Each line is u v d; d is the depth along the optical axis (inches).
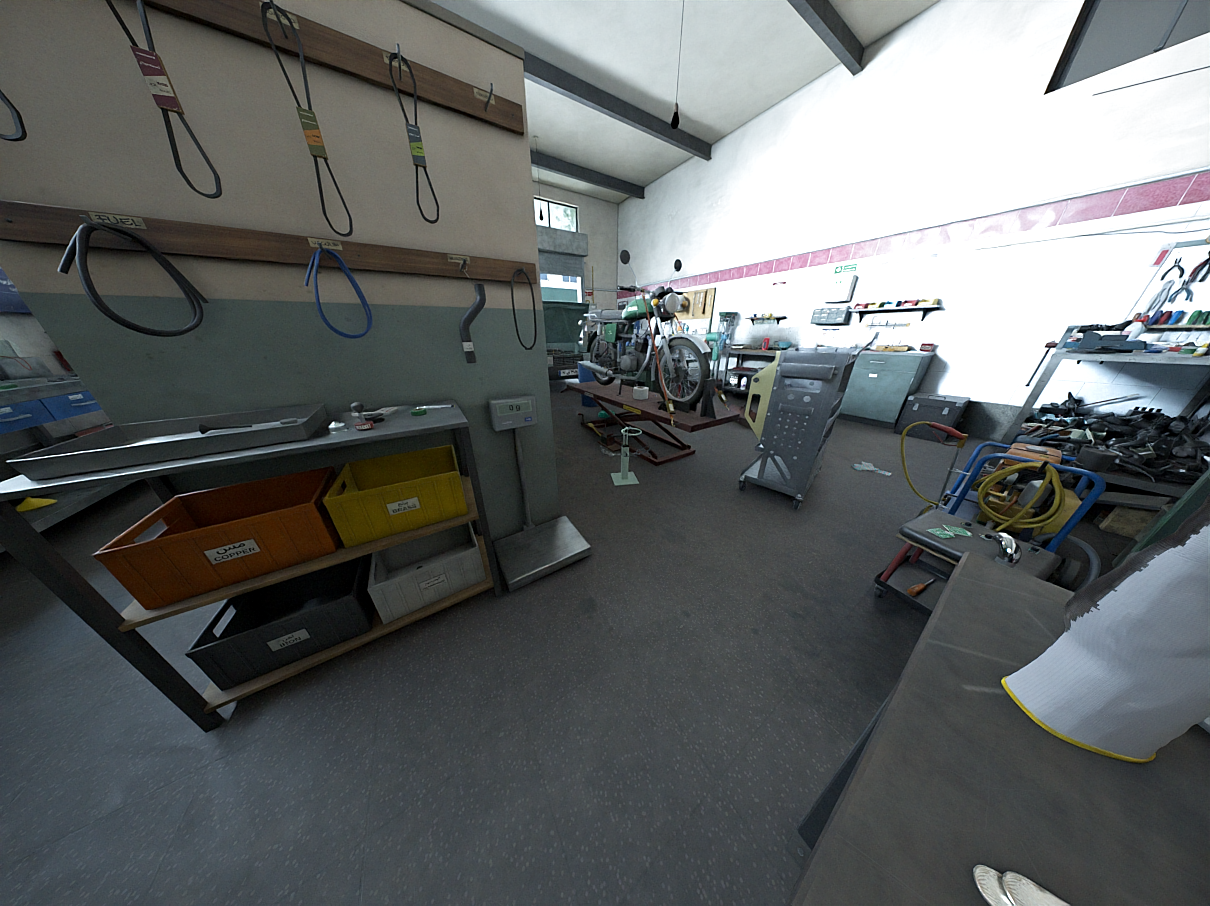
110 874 24.77
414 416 40.23
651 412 93.02
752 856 25.38
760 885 24.05
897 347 131.57
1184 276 83.55
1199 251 81.35
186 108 28.47
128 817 27.70
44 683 38.45
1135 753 7.56
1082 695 7.70
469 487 50.99
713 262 207.45
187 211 30.36
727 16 112.92
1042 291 102.98
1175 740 8.09
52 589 24.17
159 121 27.95
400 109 36.04
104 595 51.41
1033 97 97.16
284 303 36.07
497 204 44.57
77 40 24.83
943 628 11.16
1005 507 51.40
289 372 38.30
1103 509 73.51
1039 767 7.61
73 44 24.79
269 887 24.14
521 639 43.48
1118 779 7.40
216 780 29.96
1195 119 78.99
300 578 44.38
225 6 27.36
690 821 27.22
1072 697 7.85
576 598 50.10
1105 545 61.34
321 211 35.29
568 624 45.66
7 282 83.19
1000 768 7.60
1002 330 111.67
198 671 39.68
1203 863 6.23
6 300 82.03
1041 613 11.72
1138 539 53.00
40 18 23.80
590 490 84.22
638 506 76.33
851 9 110.80
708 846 25.89
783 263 169.80
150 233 29.12
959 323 120.06
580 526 68.66
